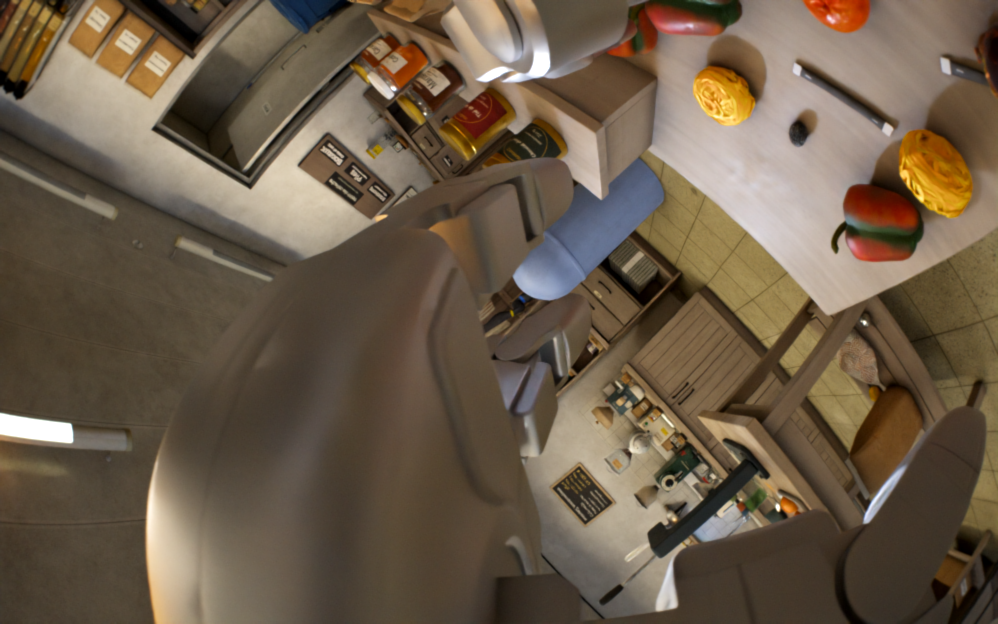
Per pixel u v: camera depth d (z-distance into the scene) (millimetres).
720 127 396
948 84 89
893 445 791
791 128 283
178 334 1502
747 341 2455
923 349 871
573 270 2131
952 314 646
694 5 219
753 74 282
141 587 539
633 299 2901
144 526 717
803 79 231
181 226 2057
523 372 115
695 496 2783
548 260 2087
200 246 1904
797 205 372
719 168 465
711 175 495
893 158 193
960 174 108
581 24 99
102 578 423
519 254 94
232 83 3240
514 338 131
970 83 66
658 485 2718
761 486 1177
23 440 344
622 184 2051
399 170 3467
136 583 533
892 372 874
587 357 3260
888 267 278
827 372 1755
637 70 426
